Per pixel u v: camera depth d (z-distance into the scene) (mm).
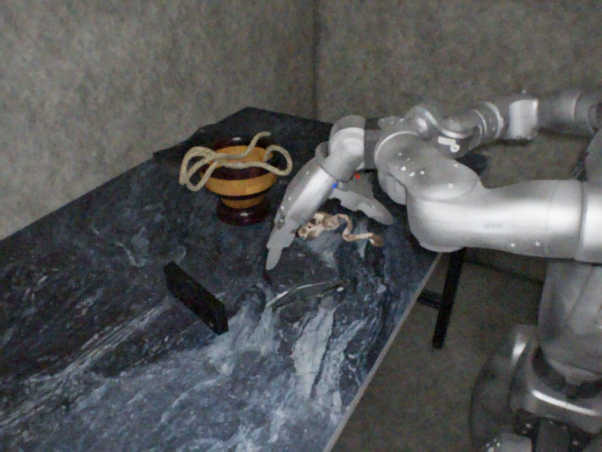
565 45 1491
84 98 1142
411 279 868
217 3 1423
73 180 1184
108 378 699
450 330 1743
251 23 1584
